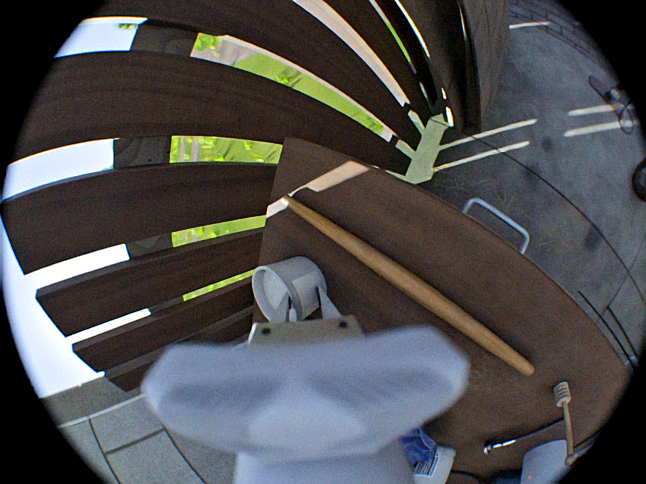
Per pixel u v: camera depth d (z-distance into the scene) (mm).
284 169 254
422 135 849
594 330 55
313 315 284
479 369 146
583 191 371
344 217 214
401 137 631
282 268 224
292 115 272
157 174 164
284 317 164
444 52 300
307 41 193
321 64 240
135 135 118
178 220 219
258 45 156
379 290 207
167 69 102
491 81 396
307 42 195
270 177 316
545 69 295
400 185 170
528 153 542
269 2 113
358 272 219
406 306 191
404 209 173
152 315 246
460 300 155
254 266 408
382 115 461
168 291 250
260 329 113
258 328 114
